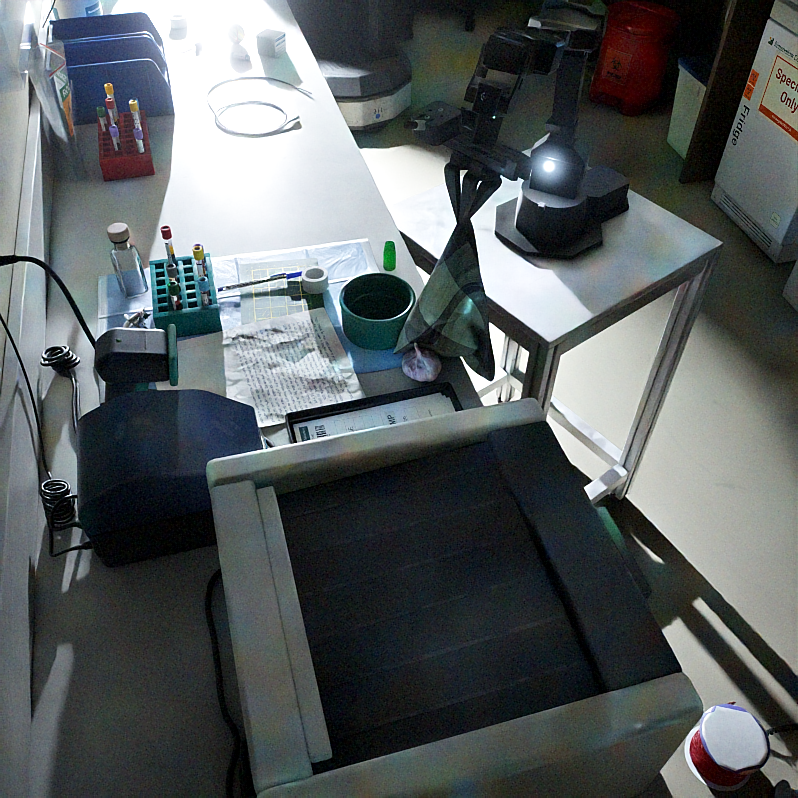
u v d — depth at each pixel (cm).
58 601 89.5
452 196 101.0
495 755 58.6
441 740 59.7
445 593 70.5
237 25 193.9
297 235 140.2
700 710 61.5
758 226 285.0
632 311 142.7
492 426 81.7
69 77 159.7
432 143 89.6
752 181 281.7
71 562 93.1
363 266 133.8
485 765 58.1
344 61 333.6
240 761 77.0
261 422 109.0
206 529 92.0
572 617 67.4
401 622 68.8
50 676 83.3
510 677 64.9
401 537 74.7
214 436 89.8
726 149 292.2
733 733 155.8
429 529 75.1
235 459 77.8
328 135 165.7
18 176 131.3
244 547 70.9
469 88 92.4
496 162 95.1
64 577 91.6
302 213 145.1
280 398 112.3
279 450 78.8
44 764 77.0
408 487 78.5
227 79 182.7
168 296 120.3
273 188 150.8
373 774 57.5
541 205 142.3
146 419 88.8
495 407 83.4
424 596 70.4
